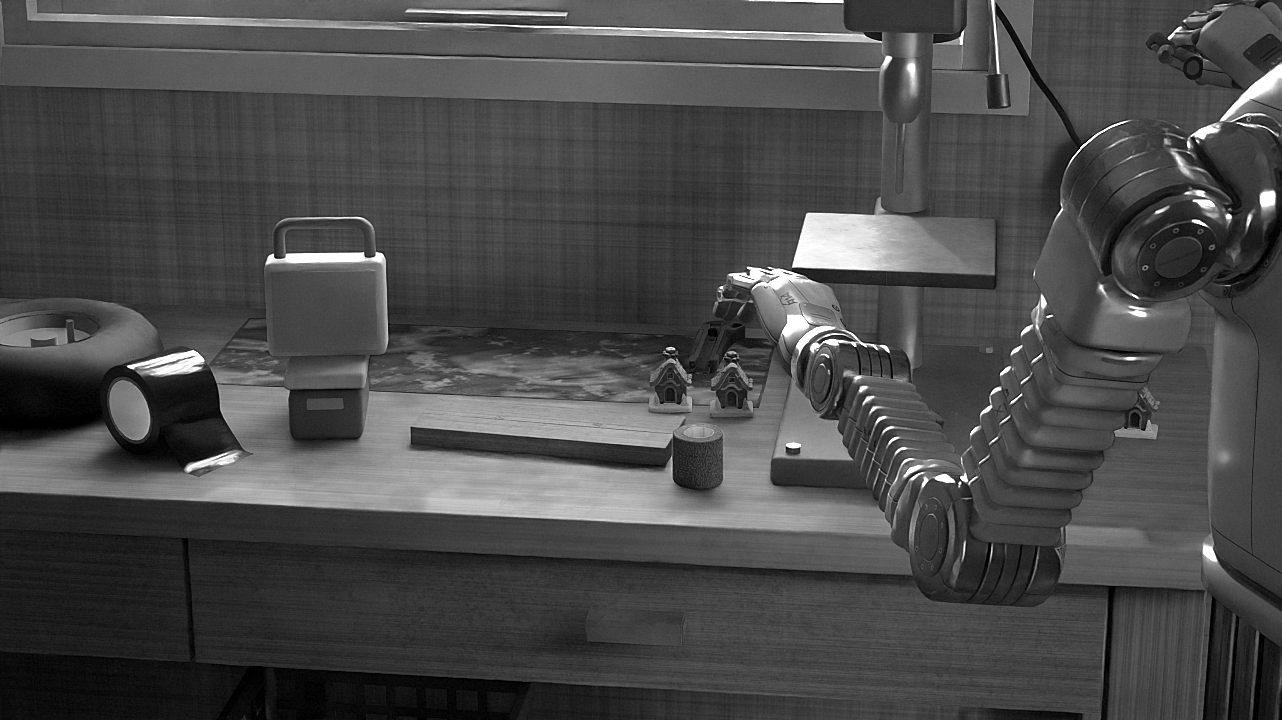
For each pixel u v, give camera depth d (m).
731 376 2.734
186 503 2.531
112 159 3.052
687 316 3.023
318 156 3.018
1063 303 1.769
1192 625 2.481
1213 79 2.479
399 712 3.117
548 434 2.641
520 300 3.043
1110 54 2.864
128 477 2.586
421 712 3.113
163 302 3.101
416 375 2.860
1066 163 2.909
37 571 2.623
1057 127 2.897
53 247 3.097
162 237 3.075
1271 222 1.720
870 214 2.957
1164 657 2.495
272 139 3.019
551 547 2.496
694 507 2.513
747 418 2.738
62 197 3.075
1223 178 1.722
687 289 3.013
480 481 2.575
